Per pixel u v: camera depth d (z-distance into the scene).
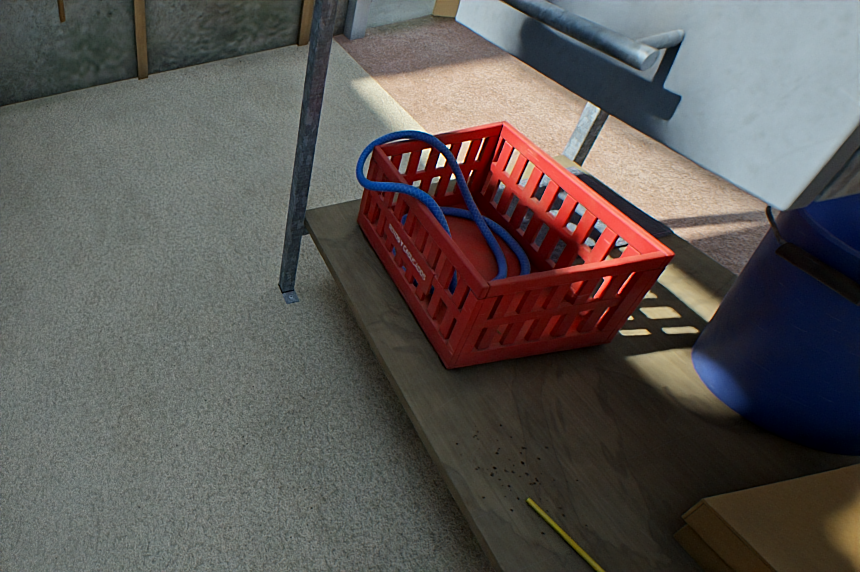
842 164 0.341
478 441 0.842
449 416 0.877
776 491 0.675
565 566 0.716
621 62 0.442
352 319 1.310
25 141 2.141
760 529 0.650
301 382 1.212
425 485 1.019
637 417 0.836
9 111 2.343
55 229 1.725
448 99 1.899
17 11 2.165
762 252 0.774
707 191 1.421
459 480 0.807
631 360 0.900
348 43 2.309
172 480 1.101
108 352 1.352
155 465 1.129
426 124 1.817
